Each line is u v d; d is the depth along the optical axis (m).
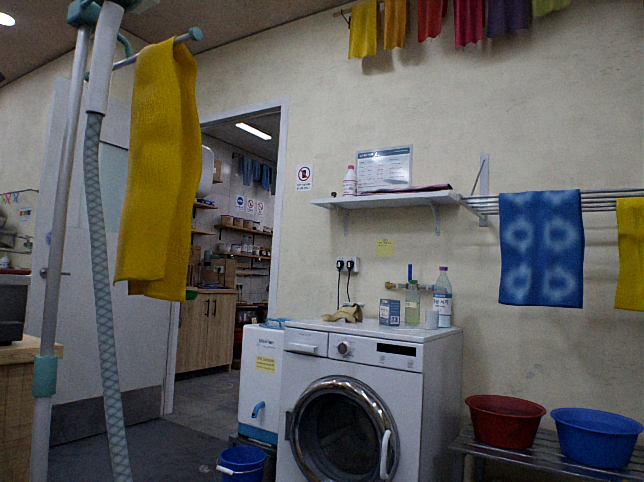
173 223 0.703
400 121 2.223
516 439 1.473
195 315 4.106
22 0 2.550
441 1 2.041
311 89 2.556
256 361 2.068
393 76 2.272
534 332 1.786
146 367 2.845
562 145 1.803
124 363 2.703
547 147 1.834
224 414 3.121
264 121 4.519
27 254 3.171
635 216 1.413
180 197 0.710
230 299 4.511
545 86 1.862
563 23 1.845
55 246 0.660
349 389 1.538
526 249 1.415
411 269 2.022
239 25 2.780
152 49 0.689
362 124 2.343
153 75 0.685
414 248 2.110
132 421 2.743
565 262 1.356
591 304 1.685
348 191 2.199
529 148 1.874
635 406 1.566
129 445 2.428
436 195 1.873
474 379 1.893
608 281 1.661
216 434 2.709
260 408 1.990
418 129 2.165
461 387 1.919
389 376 1.512
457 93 2.076
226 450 1.945
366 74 2.363
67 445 2.347
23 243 3.228
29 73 3.541
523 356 1.798
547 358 1.748
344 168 2.374
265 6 2.566
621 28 1.720
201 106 3.073
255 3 2.541
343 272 2.307
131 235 0.658
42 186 2.277
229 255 5.050
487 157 1.964
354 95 2.390
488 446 1.503
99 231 0.606
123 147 2.701
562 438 1.425
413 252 2.111
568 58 1.822
